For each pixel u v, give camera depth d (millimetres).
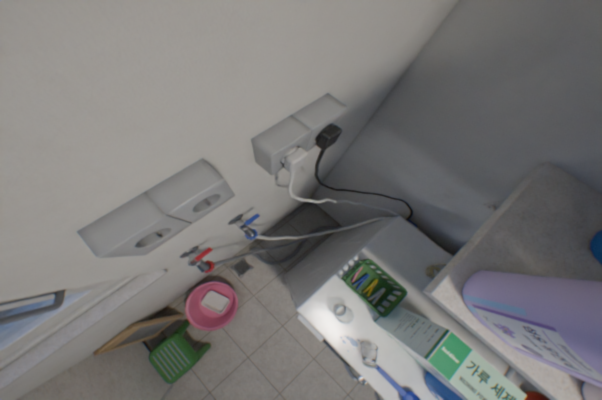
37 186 138
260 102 219
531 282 247
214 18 123
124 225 203
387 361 622
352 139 742
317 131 296
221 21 127
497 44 342
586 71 300
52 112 110
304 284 856
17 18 79
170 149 190
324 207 1587
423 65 438
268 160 283
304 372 1280
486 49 355
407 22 283
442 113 482
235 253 1449
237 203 471
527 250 341
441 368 428
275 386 1249
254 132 261
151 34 110
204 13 118
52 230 178
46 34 87
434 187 664
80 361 913
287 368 1283
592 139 345
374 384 601
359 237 913
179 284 933
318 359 1307
